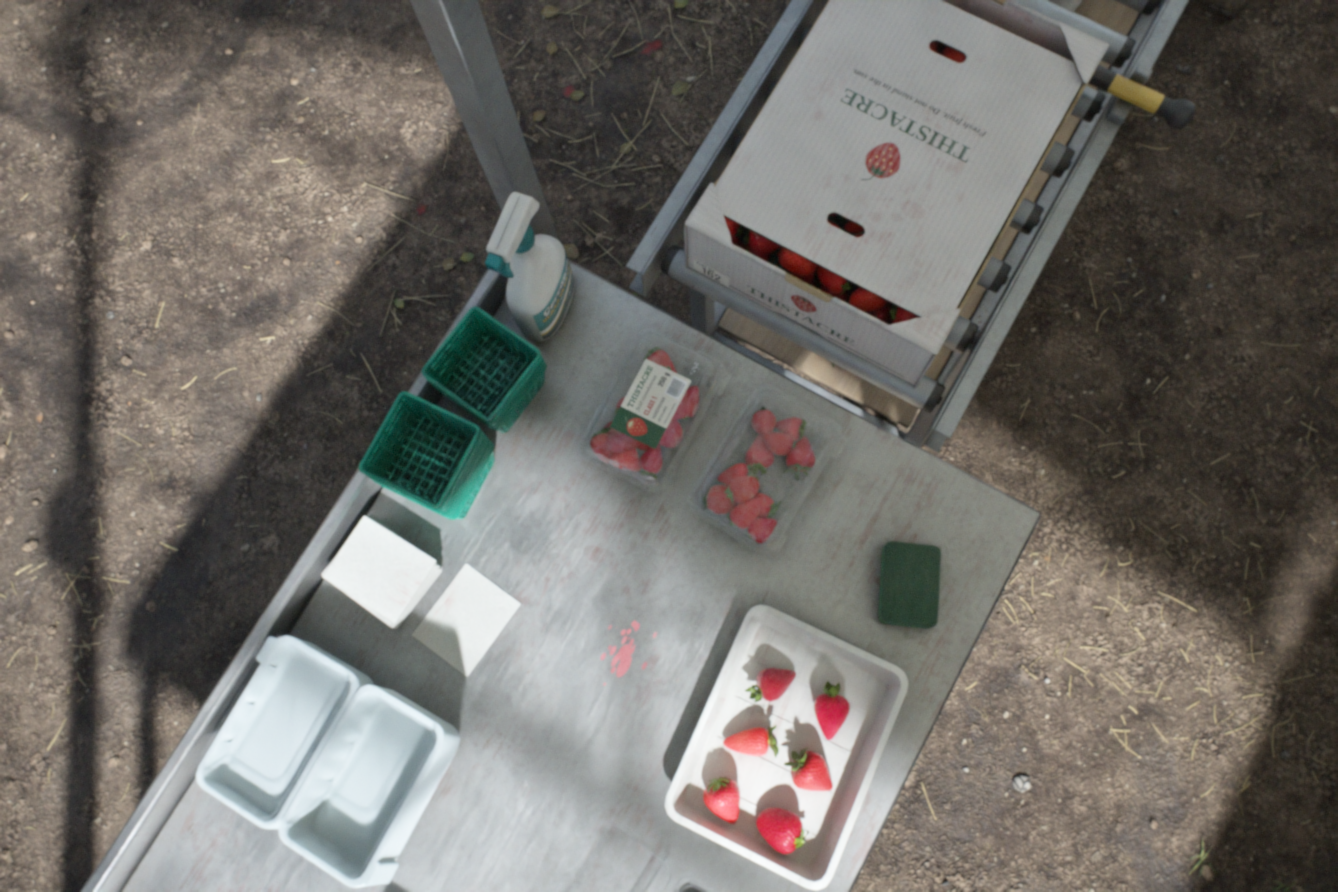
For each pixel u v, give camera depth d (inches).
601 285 58.54
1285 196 93.86
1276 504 88.15
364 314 94.96
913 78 56.10
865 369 57.34
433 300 95.06
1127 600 86.99
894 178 54.77
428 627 54.82
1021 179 54.61
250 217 97.44
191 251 96.97
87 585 90.75
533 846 52.39
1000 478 89.50
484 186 97.21
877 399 82.05
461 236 96.26
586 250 95.49
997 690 85.89
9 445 93.68
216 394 93.96
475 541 55.74
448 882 52.20
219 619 89.65
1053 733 84.99
